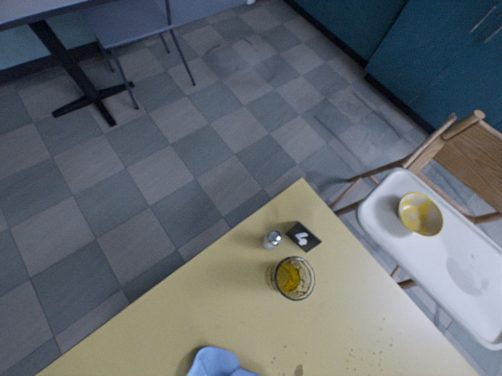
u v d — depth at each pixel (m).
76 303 1.070
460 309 0.543
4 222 1.177
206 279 0.509
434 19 1.335
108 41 1.163
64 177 1.307
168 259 1.192
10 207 1.210
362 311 0.519
